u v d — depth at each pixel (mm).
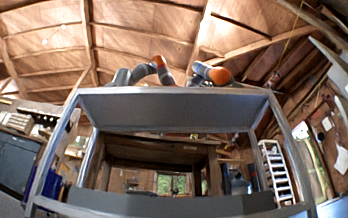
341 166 1804
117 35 3220
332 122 2258
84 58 3792
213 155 1374
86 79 4324
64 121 796
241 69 3260
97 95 945
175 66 3460
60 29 2972
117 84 1183
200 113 1119
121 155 1673
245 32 2498
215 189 1167
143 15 2766
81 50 3589
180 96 943
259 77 3421
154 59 1526
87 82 4416
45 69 3609
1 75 3077
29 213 434
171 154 1598
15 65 3103
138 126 1247
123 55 3440
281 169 3406
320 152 2452
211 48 2928
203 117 1153
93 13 2911
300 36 2194
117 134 1330
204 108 1077
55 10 2584
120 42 3339
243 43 2657
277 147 3733
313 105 2788
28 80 3633
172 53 3242
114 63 3832
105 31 3202
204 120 1180
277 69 2948
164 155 1621
